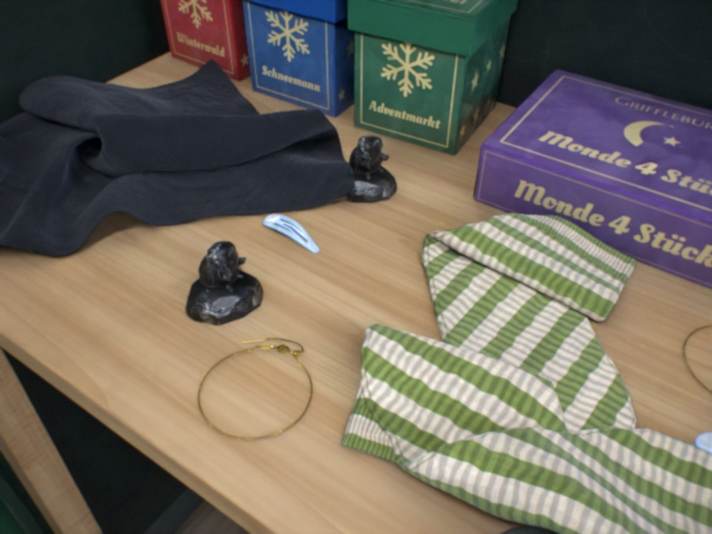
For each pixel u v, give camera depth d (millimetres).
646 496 290
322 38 504
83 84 535
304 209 453
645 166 411
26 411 618
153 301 390
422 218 447
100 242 429
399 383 329
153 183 461
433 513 293
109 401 337
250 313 382
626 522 258
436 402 322
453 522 290
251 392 341
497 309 377
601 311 365
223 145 470
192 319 377
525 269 380
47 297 392
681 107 465
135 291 396
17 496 768
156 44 691
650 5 456
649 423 327
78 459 848
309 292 395
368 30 471
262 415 331
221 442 319
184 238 432
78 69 627
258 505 296
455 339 361
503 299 382
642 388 343
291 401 337
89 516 760
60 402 782
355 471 308
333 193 455
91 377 348
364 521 290
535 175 420
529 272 379
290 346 364
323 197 456
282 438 321
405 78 483
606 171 407
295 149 506
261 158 490
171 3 586
